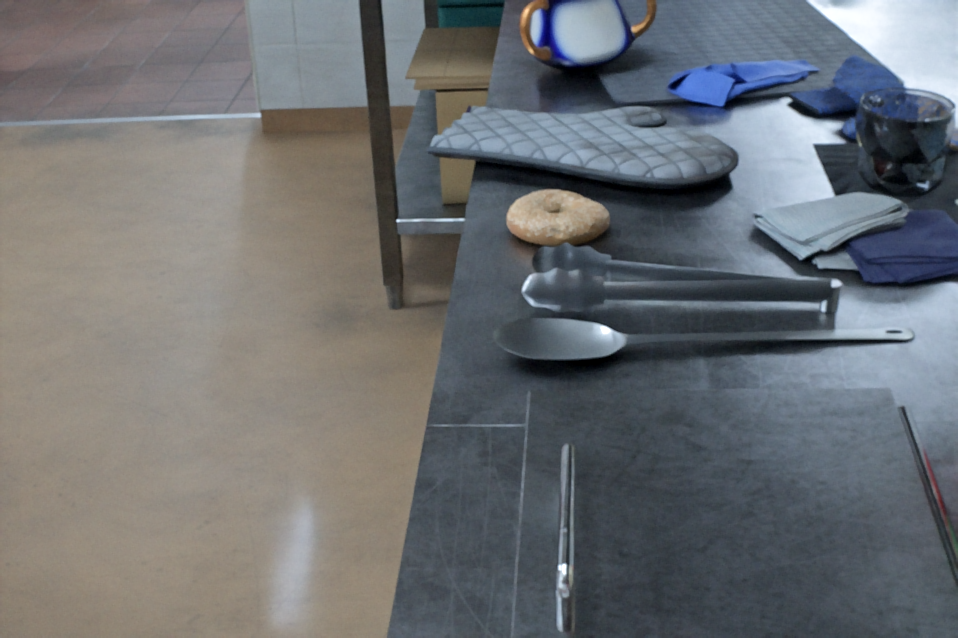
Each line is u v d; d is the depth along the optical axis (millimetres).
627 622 785
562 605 771
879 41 1768
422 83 2893
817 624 774
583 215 1257
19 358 2947
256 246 3389
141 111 4312
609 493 896
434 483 946
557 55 1645
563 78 1675
